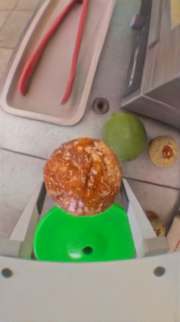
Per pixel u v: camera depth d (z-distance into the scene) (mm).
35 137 280
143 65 202
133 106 252
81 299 63
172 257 80
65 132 286
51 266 79
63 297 64
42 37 263
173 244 290
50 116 259
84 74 275
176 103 184
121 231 243
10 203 284
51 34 244
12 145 276
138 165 307
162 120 279
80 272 77
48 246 232
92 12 268
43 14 242
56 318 53
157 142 278
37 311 55
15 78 254
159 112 241
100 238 237
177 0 131
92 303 61
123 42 283
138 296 63
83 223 235
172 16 133
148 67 186
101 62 282
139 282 70
